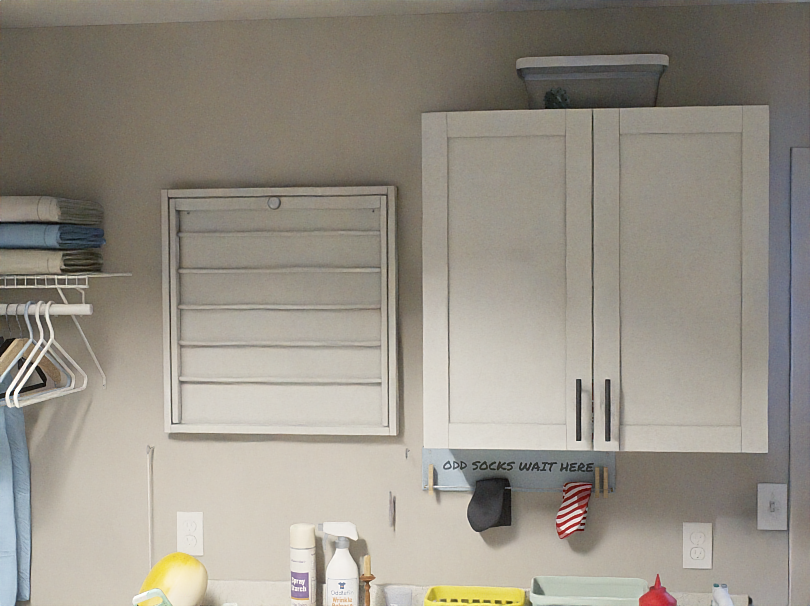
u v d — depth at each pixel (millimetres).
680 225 2712
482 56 3070
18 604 3287
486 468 3090
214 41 3159
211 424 3161
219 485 3201
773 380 3007
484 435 2778
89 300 3229
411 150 3102
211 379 3153
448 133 2764
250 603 3177
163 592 2935
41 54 3221
